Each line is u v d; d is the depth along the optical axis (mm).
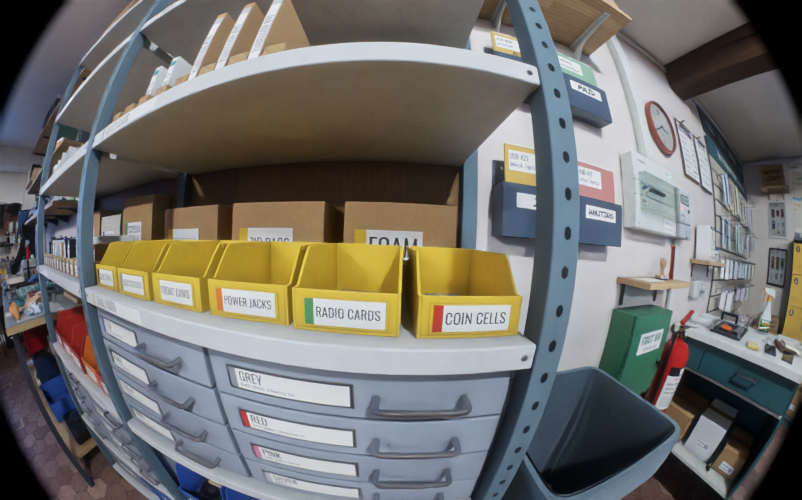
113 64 166
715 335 383
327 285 351
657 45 400
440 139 384
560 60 481
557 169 194
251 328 219
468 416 239
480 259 357
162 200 482
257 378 227
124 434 248
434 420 242
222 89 190
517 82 193
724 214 543
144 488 301
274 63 178
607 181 520
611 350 584
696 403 448
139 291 225
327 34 384
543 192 214
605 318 616
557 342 210
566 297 206
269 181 530
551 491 216
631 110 536
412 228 430
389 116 309
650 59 500
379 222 428
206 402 233
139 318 199
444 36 393
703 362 407
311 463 241
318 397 230
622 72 505
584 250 593
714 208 592
